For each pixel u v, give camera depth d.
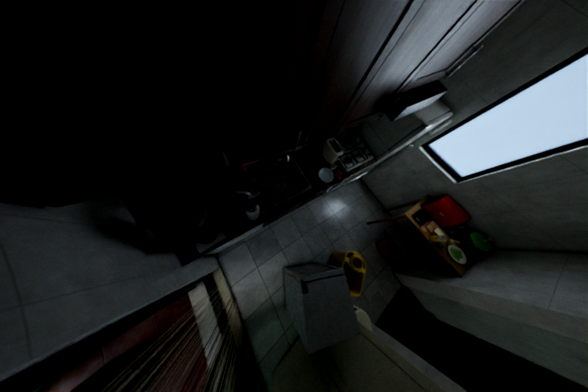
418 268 2.365
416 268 2.383
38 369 0.499
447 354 2.334
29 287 0.454
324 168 1.716
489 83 1.676
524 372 2.482
